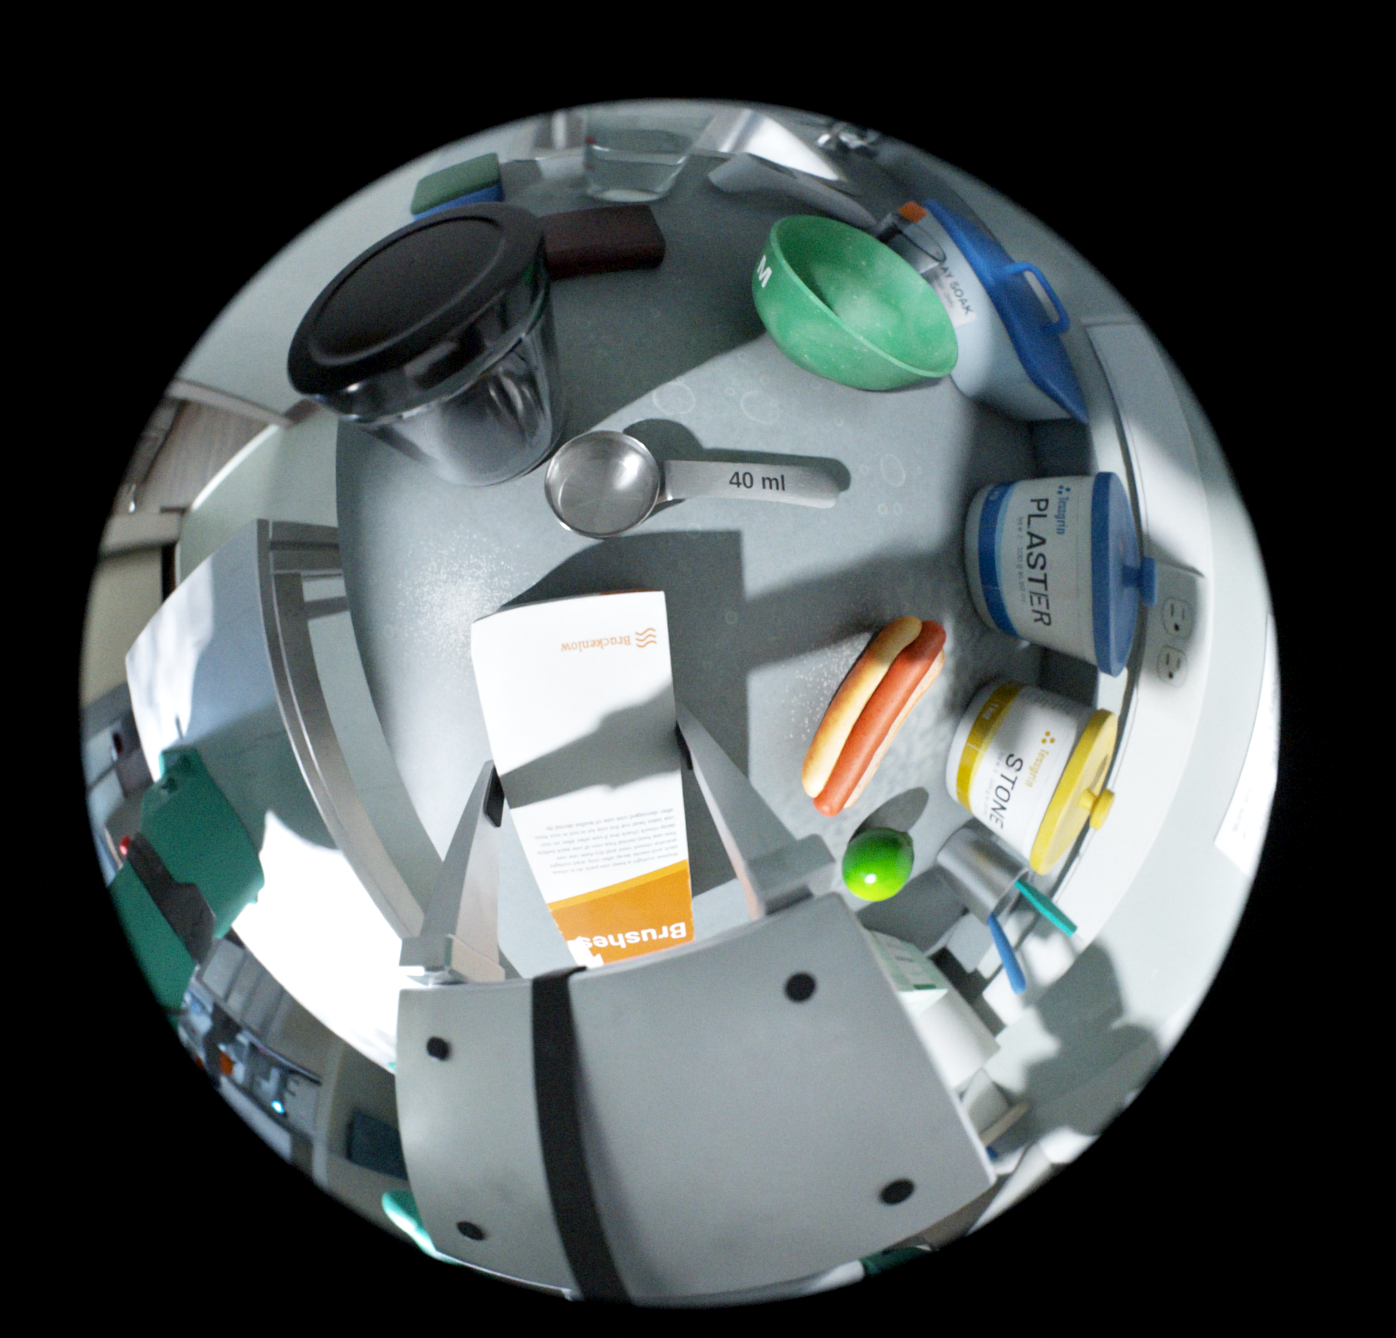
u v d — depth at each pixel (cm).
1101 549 9.0
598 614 12.4
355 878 19.0
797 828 24.0
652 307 12.0
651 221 7.6
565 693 13.0
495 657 12.1
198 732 11.6
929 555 19.8
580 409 13.7
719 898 24.7
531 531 15.2
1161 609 9.5
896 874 21.0
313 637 81.4
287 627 15.3
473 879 9.8
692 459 15.6
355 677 89.8
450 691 16.5
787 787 22.6
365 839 21.7
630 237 8.1
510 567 15.5
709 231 9.7
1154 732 12.3
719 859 23.4
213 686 11.7
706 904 24.6
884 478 17.6
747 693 20.0
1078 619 12.4
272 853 16.5
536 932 22.5
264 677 13.5
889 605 20.2
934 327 9.2
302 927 19.1
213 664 11.3
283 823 16.3
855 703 18.5
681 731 13.9
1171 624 8.7
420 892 118.2
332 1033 75.6
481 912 9.3
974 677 24.0
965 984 38.3
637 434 14.7
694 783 21.0
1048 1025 17.9
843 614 19.8
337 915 19.5
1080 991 15.3
